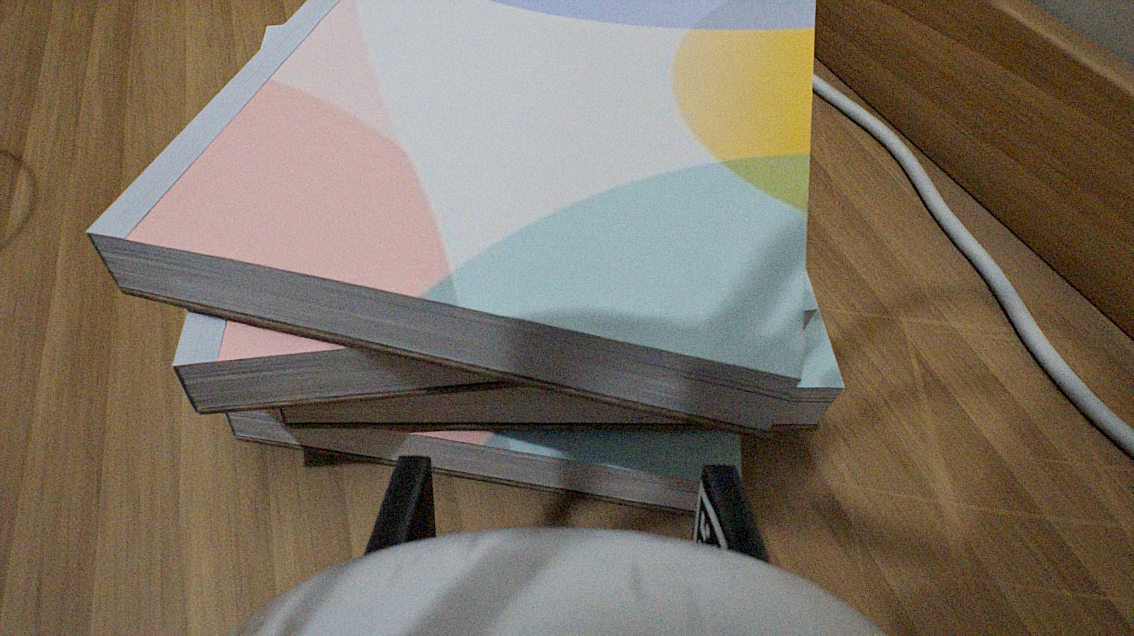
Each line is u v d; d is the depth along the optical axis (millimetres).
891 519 144
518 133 113
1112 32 177
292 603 57
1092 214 181
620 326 88
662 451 133
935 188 208
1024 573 139
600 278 93
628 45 130
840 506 145
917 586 136
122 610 123
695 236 99
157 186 106
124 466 139
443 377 115
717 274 94
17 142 197
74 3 245
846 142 227
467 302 91
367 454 142
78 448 141
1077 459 157
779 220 101
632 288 92
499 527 137
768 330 88
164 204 103
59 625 120
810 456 152
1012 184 199
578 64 126
